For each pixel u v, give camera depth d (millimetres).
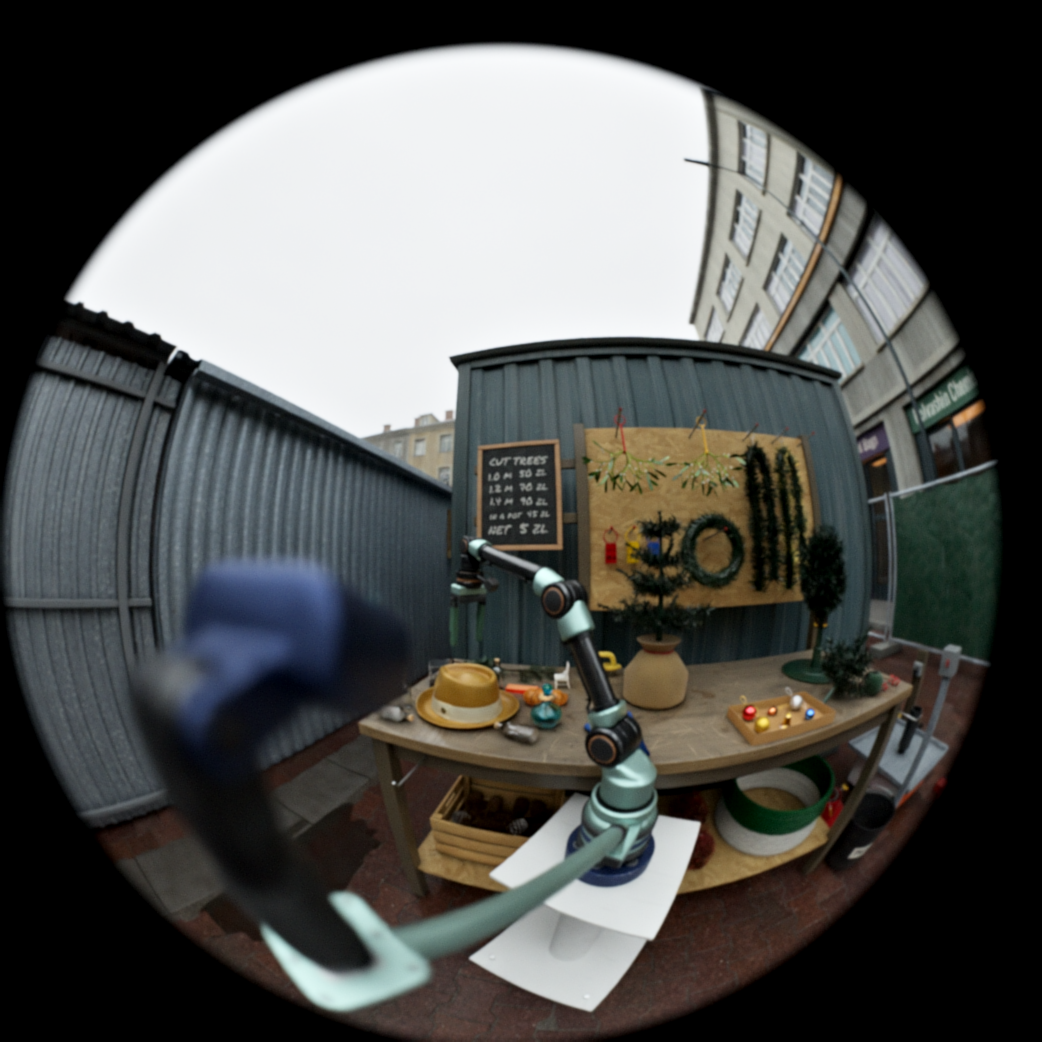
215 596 63
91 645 354
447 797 829
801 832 334
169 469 791
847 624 902
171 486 814
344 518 2090
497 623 1425
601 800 380
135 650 596
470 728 640
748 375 1119
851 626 900
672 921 352
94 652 363
